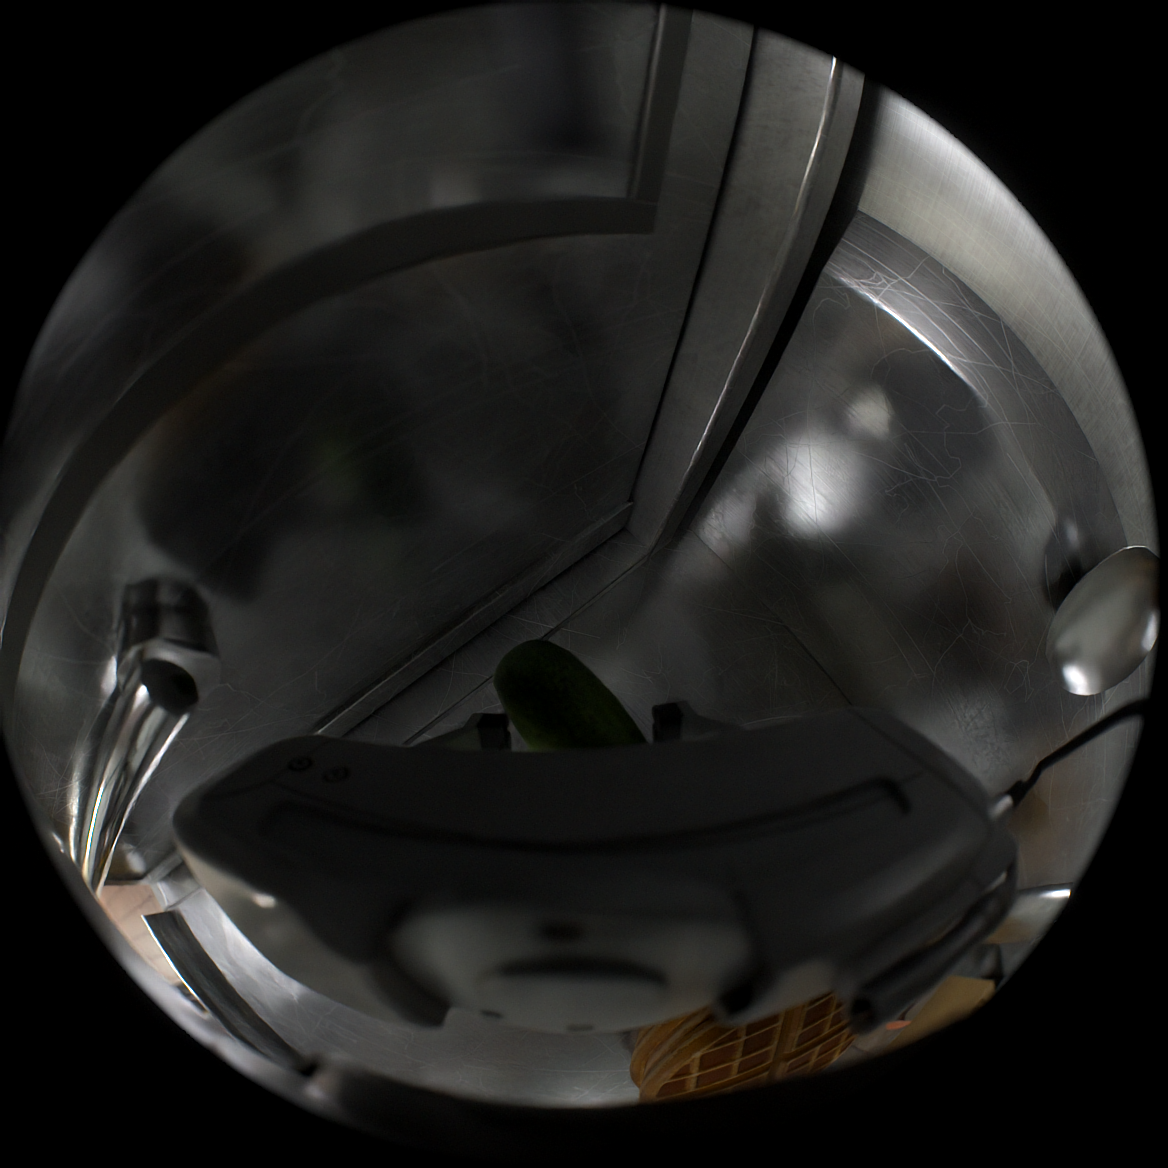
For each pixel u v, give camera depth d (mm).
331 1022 78
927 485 109
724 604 252
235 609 79
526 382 104
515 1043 101
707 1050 61
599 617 241
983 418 67
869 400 113
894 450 116
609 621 240
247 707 109
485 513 145
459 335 75
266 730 129
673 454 191
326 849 50
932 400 86
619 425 162
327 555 98
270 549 79
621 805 67
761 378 178
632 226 70
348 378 64
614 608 245
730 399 145
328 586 107
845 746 70
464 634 212
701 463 189
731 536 245
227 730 105
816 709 221
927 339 71
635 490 239
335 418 69
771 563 227
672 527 257
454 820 63
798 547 200
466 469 117
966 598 110
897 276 66
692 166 55
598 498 209
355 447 79
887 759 59
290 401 57
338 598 115
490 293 70
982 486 82
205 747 97
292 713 139
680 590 254
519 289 74
